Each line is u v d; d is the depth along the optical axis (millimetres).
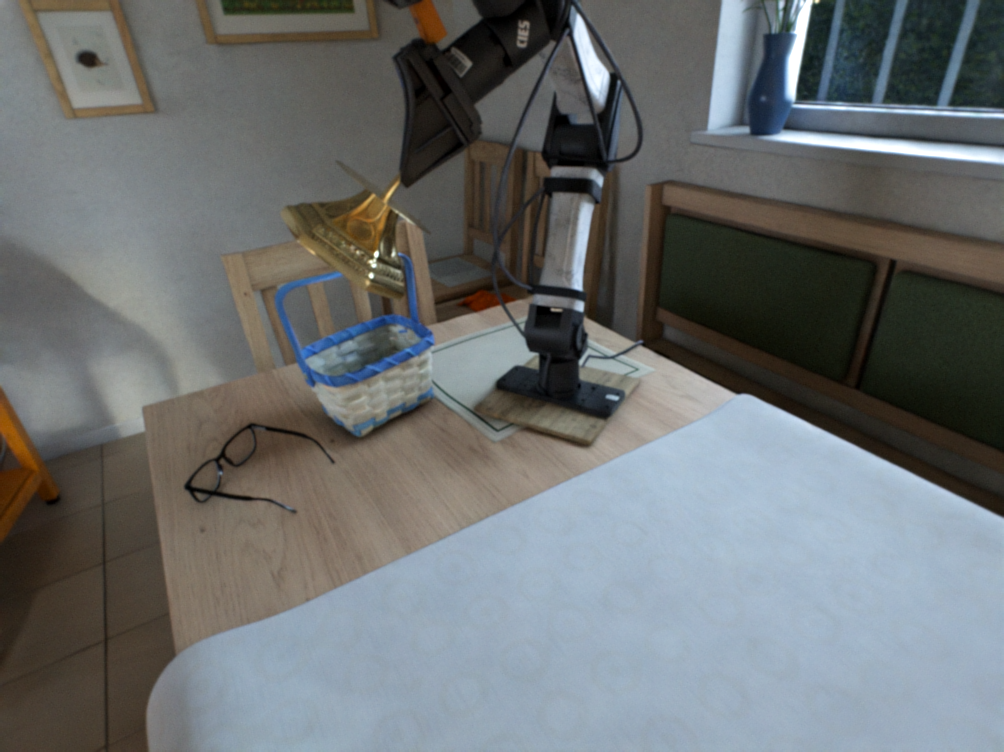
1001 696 491
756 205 1348
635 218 1779
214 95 1992
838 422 1390
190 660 541
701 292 1542
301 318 2455
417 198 2515
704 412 879
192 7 1872
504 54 573
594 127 803
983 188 1032
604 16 1645
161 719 515
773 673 516
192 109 1975
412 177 617
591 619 571
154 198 2018
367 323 941
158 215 2043
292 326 2449
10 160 1790
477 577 623
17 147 1787
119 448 2198
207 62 1947
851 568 611
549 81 1928
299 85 2113
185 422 923
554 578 617
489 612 584
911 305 1113
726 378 1591
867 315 1228
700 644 543
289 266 1184
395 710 502
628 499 717
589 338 1116
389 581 624
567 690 510
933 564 611
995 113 1110
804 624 556
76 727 1282
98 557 1717
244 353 2388
